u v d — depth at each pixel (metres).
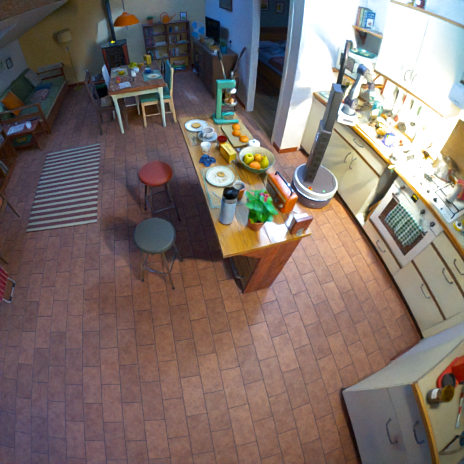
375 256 1.847
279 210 1.391
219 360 1.511
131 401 1.337
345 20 1.932
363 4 1.791
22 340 1.698
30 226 2.657
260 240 1.266
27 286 2.101
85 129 4.095
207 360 1.524
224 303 1.850
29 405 1.279
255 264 1.529
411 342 1.163
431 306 1.087
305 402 1.137
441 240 1.082
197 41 4.541
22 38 4.720
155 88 3.416
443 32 0.927
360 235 2.053
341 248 2.003
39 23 4.577
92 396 1.368
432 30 1.015
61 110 4.798
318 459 0.782
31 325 1.807
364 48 2.059
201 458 0.976
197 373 1.459
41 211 2.816
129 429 1.176
